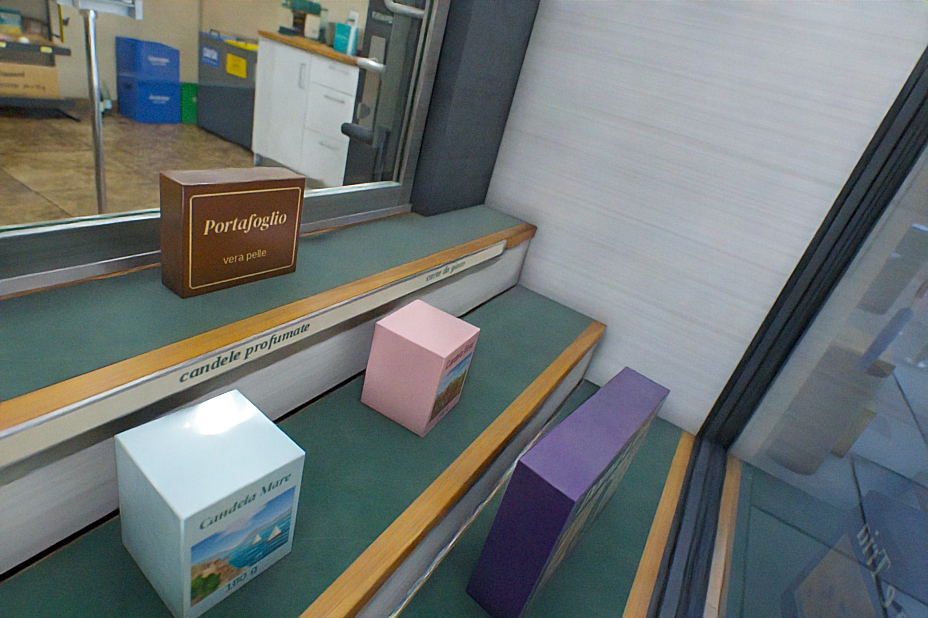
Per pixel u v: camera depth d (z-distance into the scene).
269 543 0.368
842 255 0.725
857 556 1.672
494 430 0.587
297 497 0.369
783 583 1.495
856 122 0.673
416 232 0.754
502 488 0.675
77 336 0.376
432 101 0.765
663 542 0.661
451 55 0.729
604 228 0.882
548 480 0.436
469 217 0.888
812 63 0.680
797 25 0.677
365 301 0.551
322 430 0.521
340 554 0.406
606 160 0.849
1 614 0.316
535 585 0.472
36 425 0.305
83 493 0.362
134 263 0.477
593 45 0.812
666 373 0.896
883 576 1.620
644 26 0.768
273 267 0.522
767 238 0.761
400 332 0.523
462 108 0.781
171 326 0.414
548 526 0.445
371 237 0.693
